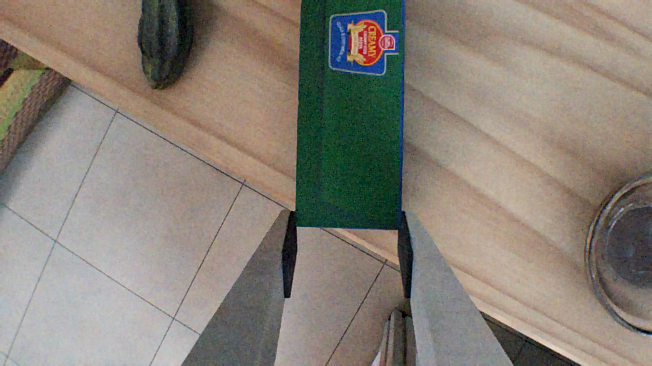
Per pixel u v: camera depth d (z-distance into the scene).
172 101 0.345
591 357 0.314
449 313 0.149
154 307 1.124
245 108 0.339
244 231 1.099
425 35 0.325
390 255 0.329
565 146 0.316
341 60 0.201
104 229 1.137
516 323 0.320
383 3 0.199
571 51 0.315
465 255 0.323
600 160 0.313
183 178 1.114
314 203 0.203
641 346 0.310
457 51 0.323
